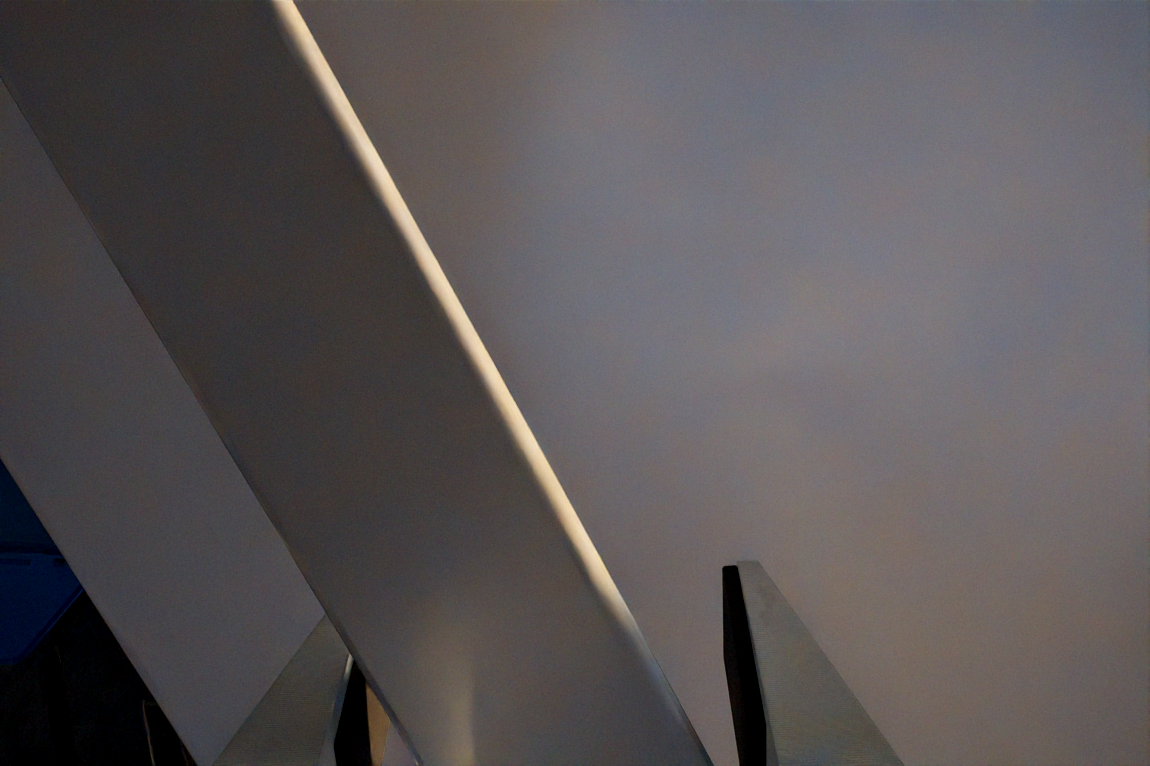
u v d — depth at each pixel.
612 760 0.161
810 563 0.265
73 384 0.275
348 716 0.160
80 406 0.276
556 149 0.248
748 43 0.238
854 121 0.240
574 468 0.266
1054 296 0.244
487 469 0.153
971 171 0.240
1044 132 0.236
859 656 0.269
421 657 0.161
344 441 0.154
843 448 0.257
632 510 0.266
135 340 0.270
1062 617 0.261
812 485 0.260
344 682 0.164
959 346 0.249
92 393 0.275
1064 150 0.237
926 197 0.242
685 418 0.260
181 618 0.287
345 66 0.249
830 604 0.267
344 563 0.158
